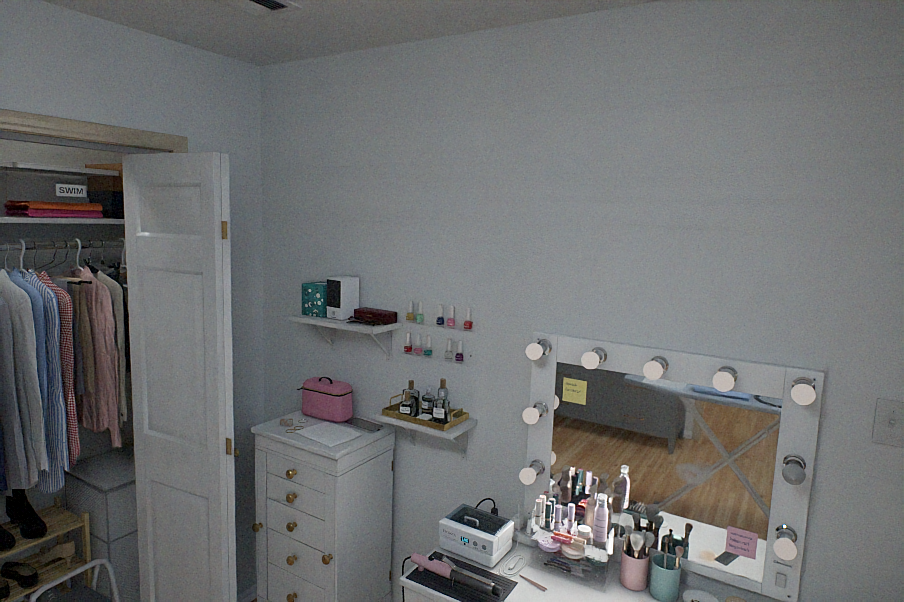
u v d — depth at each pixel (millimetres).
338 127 2259
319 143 2320
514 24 1829
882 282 1397
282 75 2393
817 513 1516
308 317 2220
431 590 1638
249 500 2637
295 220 2433
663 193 1643
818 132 1436
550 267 1846
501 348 1969
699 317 1624
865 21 1366
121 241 2458
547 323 1870
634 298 1715
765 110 1492
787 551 1431
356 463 2025
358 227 2254
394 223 2159
